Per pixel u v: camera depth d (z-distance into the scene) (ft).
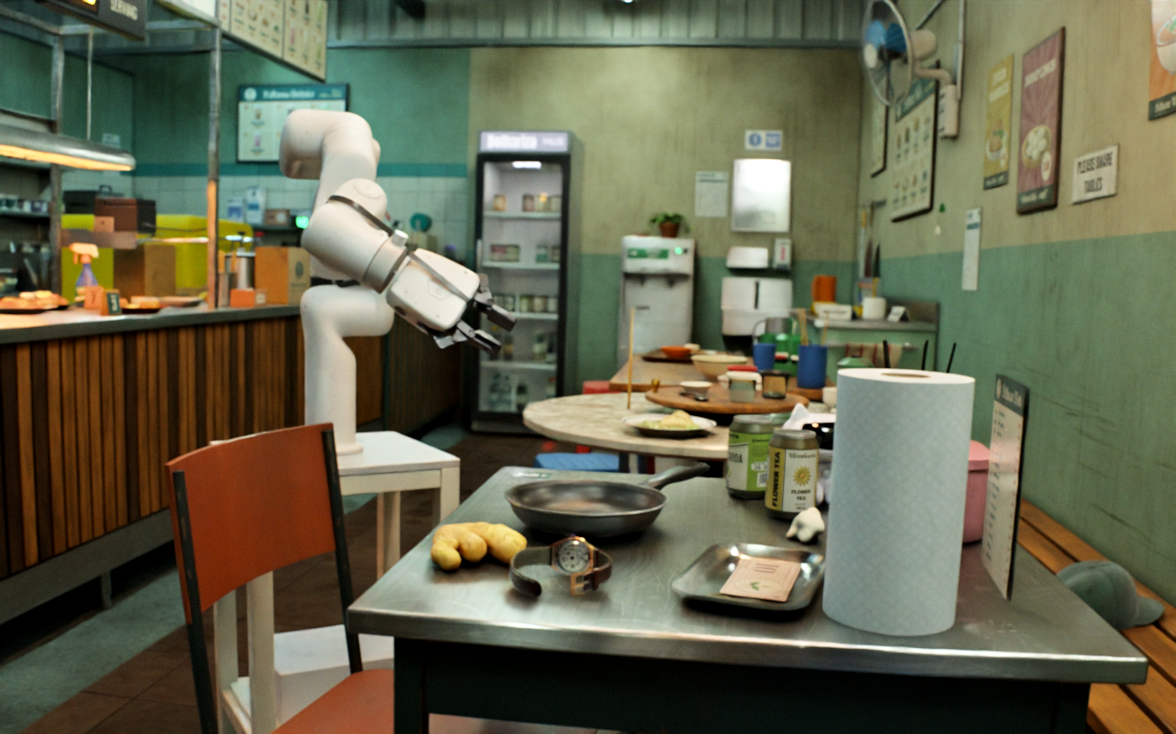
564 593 3.256
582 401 8.156
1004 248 10.620
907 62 12.776
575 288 22.042
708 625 2.987
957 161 12.846
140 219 11.961
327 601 10.432
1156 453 6.699
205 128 23.624
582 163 22.281
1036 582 3.469
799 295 22.162
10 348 7.933
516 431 21.291
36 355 8.280
